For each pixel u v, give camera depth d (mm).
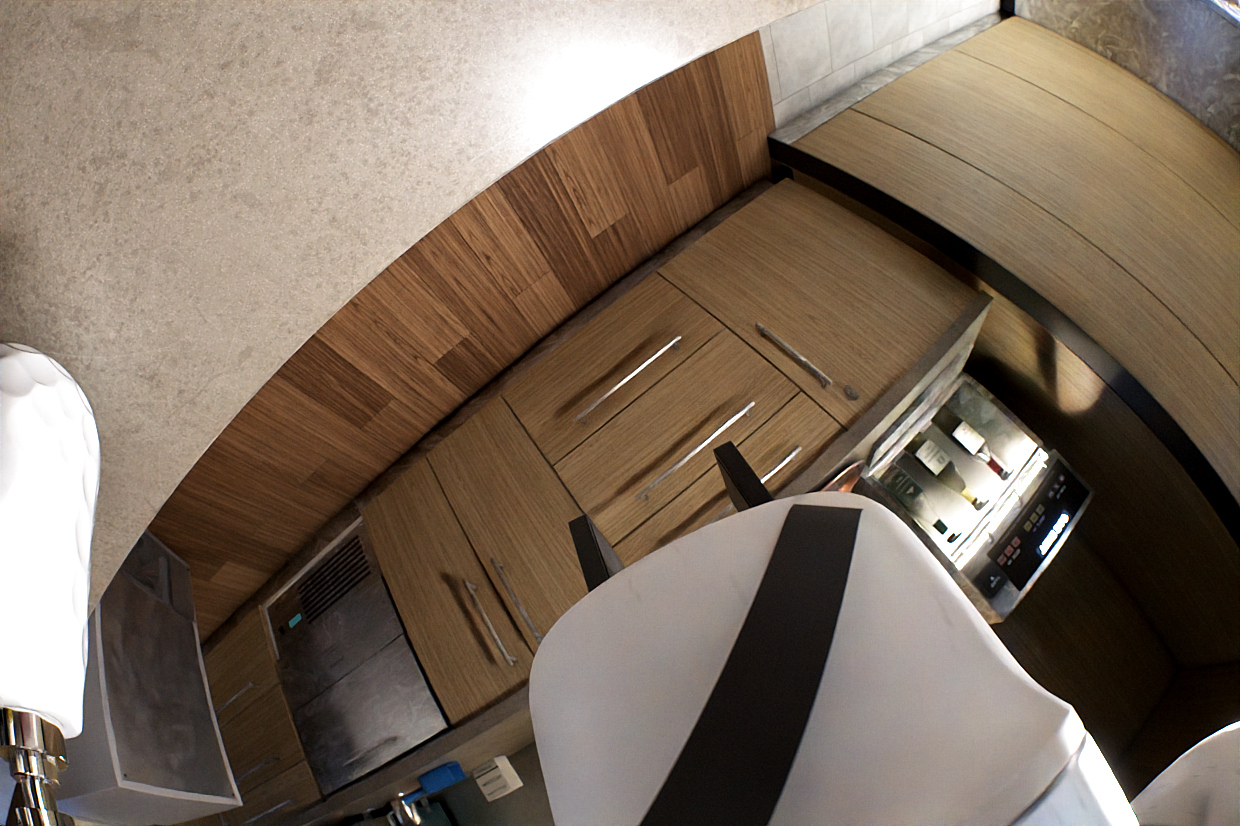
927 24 1397
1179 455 647
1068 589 1131
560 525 1220
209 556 1346
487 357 1520
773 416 1153
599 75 203
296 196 169
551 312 1540
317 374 1209
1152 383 692
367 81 153
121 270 137
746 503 90
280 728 1211
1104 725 842
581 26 180
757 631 51
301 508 1474
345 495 1557
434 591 1255
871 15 1258
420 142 184
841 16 1216
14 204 84
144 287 148
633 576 71
